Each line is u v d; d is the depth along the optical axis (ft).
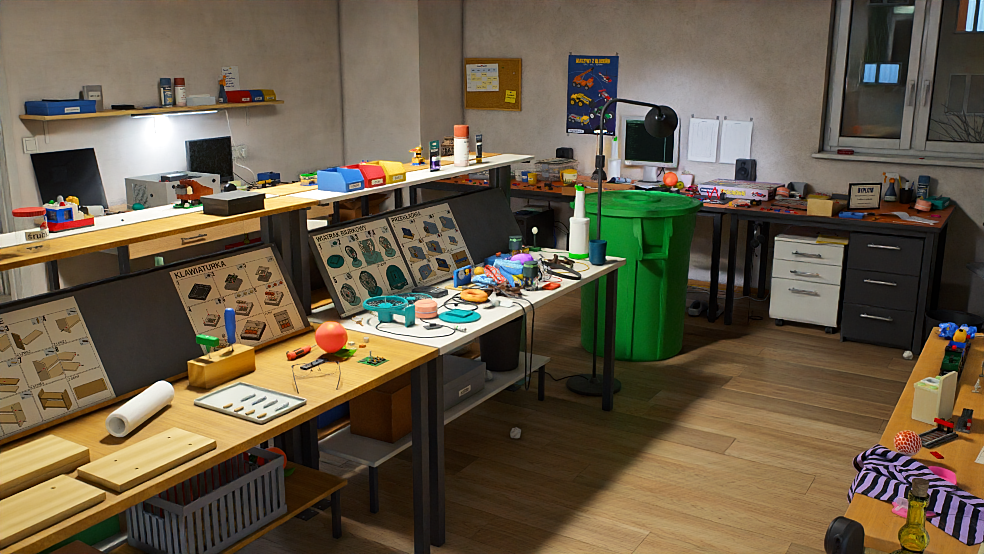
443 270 12.365
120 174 18.283
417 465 9.783
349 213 22.396
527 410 14.163
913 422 7.657
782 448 12.823
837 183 19.484
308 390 8.366
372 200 23.317
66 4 16.836
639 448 12.823
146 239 8.143
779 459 12.479
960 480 6.629
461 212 13.180
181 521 8.432
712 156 20.740
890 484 6.441
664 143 20.673
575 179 20.772
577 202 13.503
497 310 10.922
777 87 19.730
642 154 20.996
